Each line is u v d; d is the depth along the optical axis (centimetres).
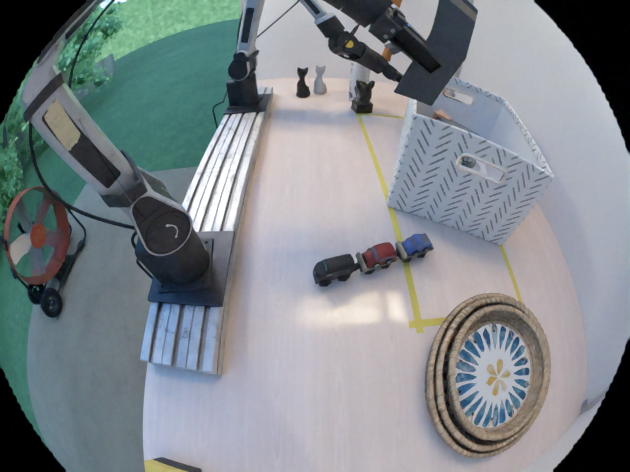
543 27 18.0
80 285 119.8
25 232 84.4
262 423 28.0
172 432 25.7
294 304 38.1
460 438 21.7
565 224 41.7
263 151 59.8
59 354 90.3
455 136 31.8
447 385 27.6
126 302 116.4
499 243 43.5
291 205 49.4
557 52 20.8
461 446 23.2
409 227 46.6
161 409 27.6
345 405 29.6
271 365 32.8
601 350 19.9
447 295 38.5
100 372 91.4
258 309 37.5
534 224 48.2
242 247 43.8
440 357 28.8
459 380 28.6
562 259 42.0
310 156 58.5
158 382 29.9
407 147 37.1
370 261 38.1
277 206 49.2
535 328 28.9
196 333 31.1
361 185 52.8
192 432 26.2
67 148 12.1
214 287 34.4
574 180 36.0
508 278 39.9
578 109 25.5
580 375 24.0
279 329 35.8
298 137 63.4
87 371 89.7
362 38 76.2
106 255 133.6
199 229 41.1
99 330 105.0
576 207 36.6
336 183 53.0
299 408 29.4
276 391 30.7
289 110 73.0
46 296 93.6
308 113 71.7
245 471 23.6
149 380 29.9
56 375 81.1
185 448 24.6
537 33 24.4
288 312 37.3
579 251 36.1
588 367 23.5
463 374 29.1
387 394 30.2
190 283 34.2
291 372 32.3
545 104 39.6
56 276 117.0
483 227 42.5
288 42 78.5
